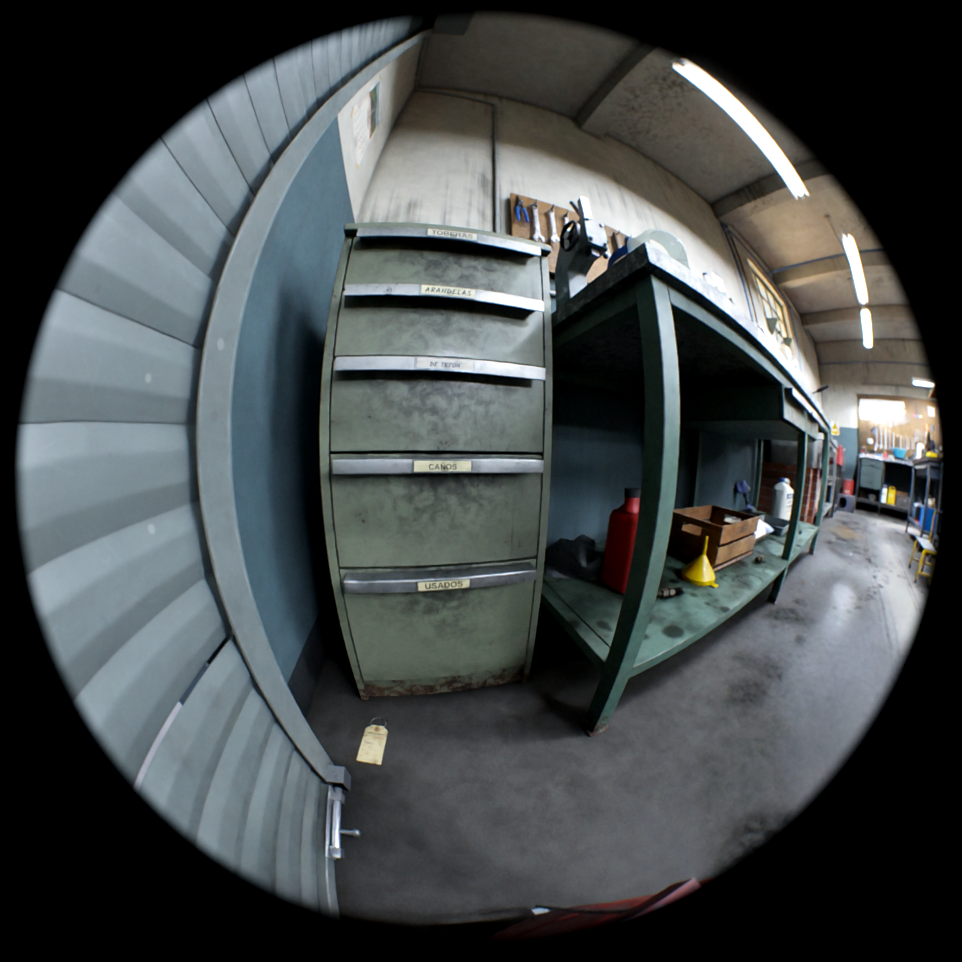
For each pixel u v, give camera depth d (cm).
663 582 67.9
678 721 35.6
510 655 54.9
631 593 36.9
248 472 35.5
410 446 44.7
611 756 32.3
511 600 52.8
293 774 17.4
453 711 48.3
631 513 64.6
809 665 27.0
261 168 11.6
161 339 10.4
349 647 46.2
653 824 13.3
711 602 52.5
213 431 18.2
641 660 39.3
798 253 91.3
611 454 107.4
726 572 66.2
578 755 34.4
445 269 41.8
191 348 14.8
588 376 93.0
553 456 100.9
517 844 16.2
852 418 170.9
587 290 41.9
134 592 7.7
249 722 15.4
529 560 52.6
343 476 42.6
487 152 75.5
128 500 8.6
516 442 48.9
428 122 64.0
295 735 21.8
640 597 34.9
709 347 48.6
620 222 96.4
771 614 58.6
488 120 70.0
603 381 94.7
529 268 45.2
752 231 115.2
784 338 170.7
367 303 39.6
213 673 13.8
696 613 49.7
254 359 34.1
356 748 34.3
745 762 15.6
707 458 126.0
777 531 87.8
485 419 47.1
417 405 44.1
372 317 40.2
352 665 46.8
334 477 42.2
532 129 76.2
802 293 145.5
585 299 43.0
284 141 11.2
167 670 8.3
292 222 31.5
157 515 12.2
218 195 8.7
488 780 30.5
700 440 113.0
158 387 11.2
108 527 6.4
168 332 11.0
